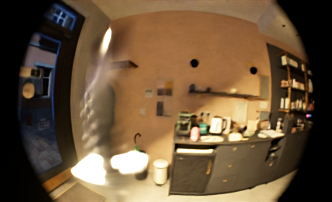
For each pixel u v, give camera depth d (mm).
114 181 71
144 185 1268
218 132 1156
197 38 1407
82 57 1176
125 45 1571
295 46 950
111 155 83
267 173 876
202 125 1218
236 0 947
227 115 1394
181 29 1433
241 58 1320
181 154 1030
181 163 1036
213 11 1317
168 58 1483
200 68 1425
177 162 1041
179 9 1399
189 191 1036
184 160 1030
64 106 1047
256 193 803
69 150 1062
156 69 1514
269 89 1242
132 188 1170
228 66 1362
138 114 1580
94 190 939
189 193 1037
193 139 1030
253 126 1205
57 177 719
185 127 1202
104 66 76
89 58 1319
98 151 75
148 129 1567
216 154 977
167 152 1541
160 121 1536
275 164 853
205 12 1356
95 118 76
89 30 1163
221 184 973
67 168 951
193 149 1102
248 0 836
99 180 67
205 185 1005
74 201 606
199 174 1012
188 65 1447
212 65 1398
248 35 1267
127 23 1555
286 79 1152
